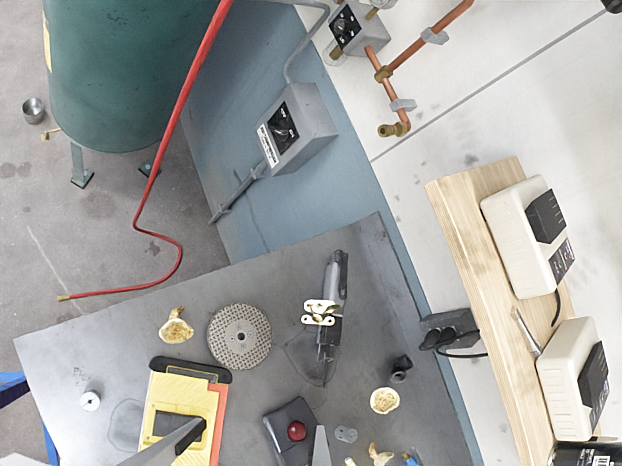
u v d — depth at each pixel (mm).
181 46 792
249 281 685
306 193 1027
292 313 712
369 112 773
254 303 677
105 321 526
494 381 679
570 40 417
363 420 719
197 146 1585
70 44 684
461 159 631
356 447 690
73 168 1249
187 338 583
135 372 527
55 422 433
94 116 929
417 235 761
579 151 458
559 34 427
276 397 640
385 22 667
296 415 619
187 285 619
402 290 819
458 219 388
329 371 715
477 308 381
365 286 829
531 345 389
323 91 862
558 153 486
